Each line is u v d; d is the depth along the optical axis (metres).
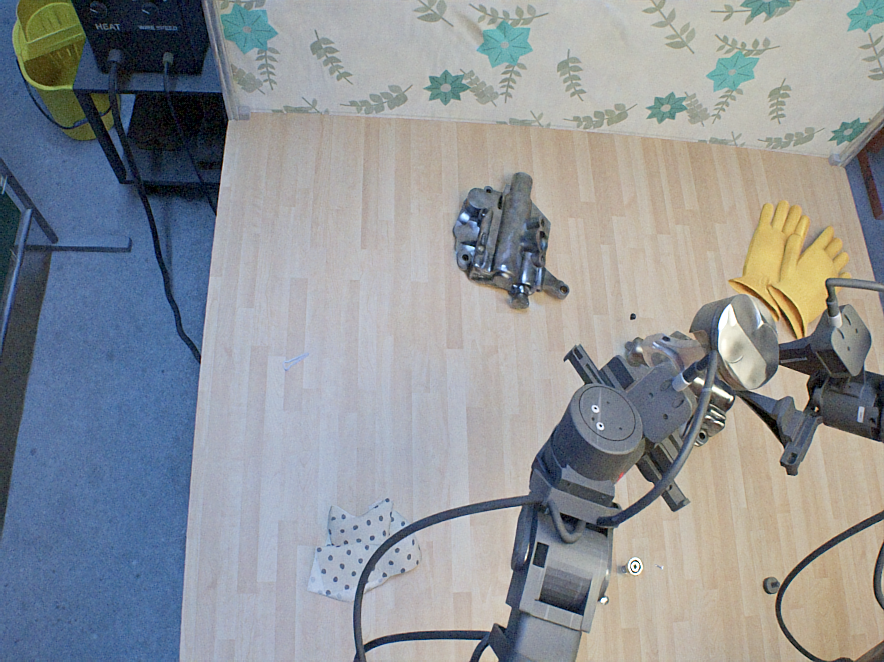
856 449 1.134
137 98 1.969
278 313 1.073
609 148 1.274
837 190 1.330
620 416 0.515
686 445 0.452
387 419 1.040
